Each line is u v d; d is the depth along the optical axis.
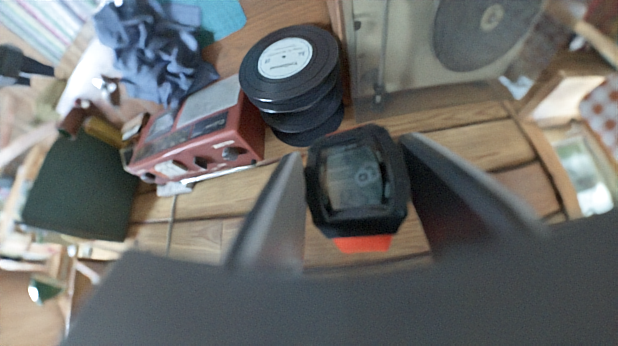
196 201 0.480
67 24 0.389
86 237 0.373
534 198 0.193
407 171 0.057
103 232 0.444
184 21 0.213
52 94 0.583
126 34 0.178
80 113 0.311
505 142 0.258
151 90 0.329
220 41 0.264
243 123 0.267
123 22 0.158
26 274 0.847
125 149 0.482
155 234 0.490
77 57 0.577
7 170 1.097
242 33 0.257
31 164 1.015
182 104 0.350
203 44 0.262
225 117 0.266
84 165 0.412
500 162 0.251
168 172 0.330
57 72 0.582
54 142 0.308
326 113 0.279
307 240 0.337
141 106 0.367
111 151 0.524
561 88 0.127
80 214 0.376
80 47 0.537
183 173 0.360
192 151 0.282
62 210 0.318
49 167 0.291
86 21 0.437
